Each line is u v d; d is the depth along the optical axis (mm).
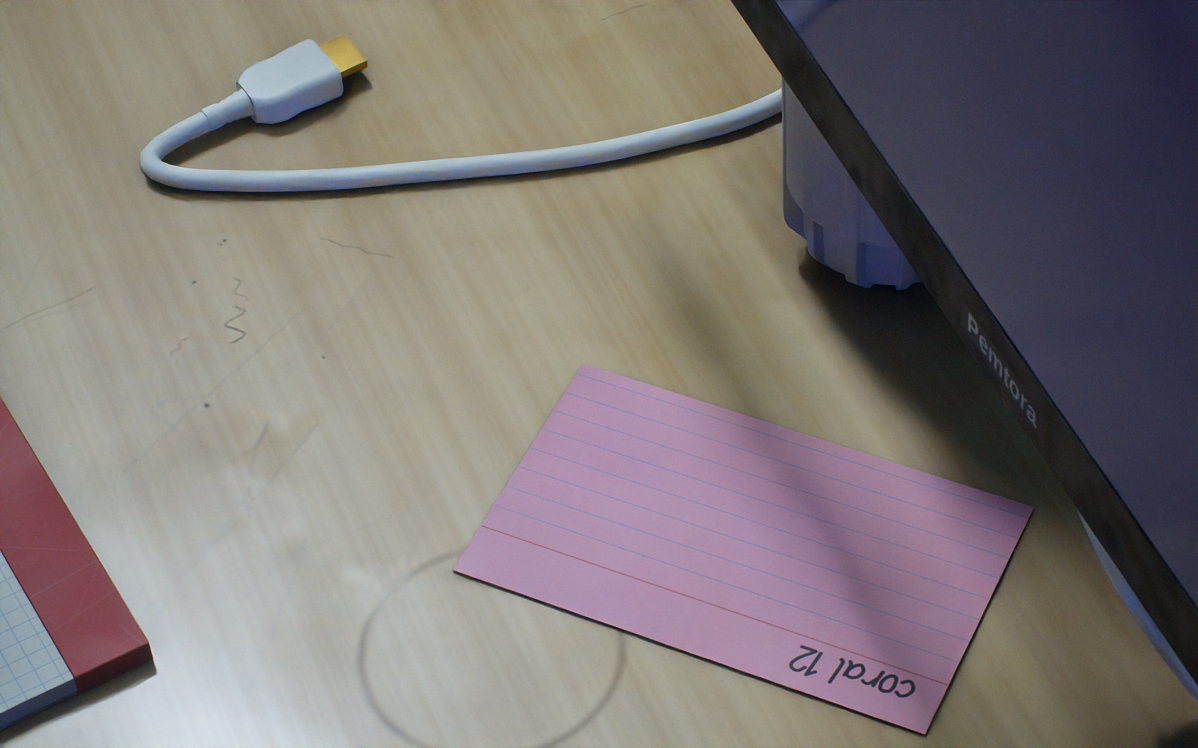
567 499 763
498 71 876
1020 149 524
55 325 815
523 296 814
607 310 809
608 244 826
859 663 724
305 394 794
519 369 796
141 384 799
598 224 831
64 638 734
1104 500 539
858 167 609
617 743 713
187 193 848
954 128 552
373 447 780
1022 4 503
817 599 737
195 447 783
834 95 609
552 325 806
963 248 567
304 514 766
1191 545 508
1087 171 499
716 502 760
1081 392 534
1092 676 719
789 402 783
